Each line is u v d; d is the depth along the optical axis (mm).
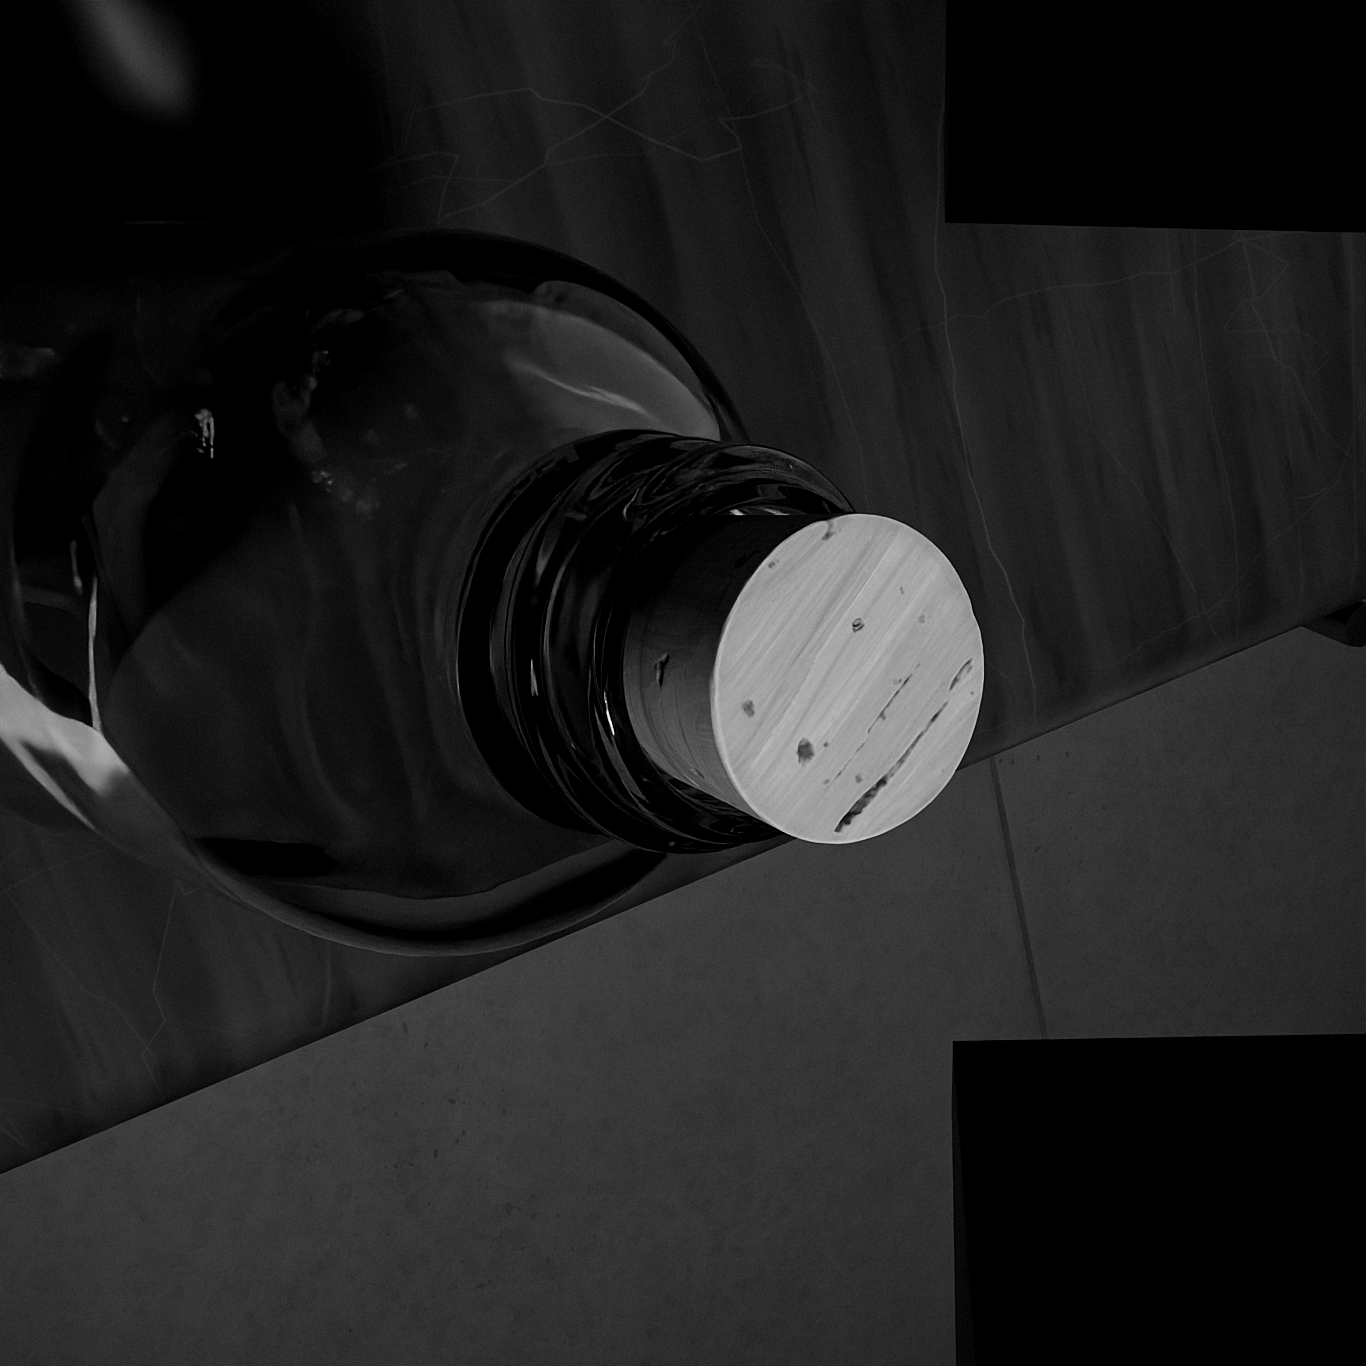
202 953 250
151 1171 1139
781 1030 1276
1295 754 1404
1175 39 63
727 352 269
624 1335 1253
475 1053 1203
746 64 267
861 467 278
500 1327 1223
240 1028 253
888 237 277
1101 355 290
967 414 283
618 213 262
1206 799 1379
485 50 254
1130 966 1368
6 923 242
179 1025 250
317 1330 1181
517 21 256
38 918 243
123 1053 248
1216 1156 68
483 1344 1220
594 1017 1229
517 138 257
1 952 242
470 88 254
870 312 277
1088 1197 64
